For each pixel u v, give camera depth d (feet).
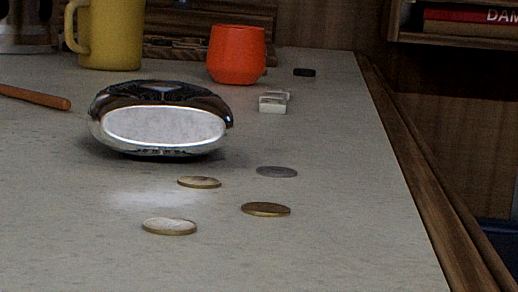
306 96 3.136
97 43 3.452
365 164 1.966
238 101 2.870
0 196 1.465
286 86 3.408
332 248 1.306
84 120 2.281
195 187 1.620
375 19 5.739
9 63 3.512
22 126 2.130
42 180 1.597
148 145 1.733
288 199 1.588
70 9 3.342
